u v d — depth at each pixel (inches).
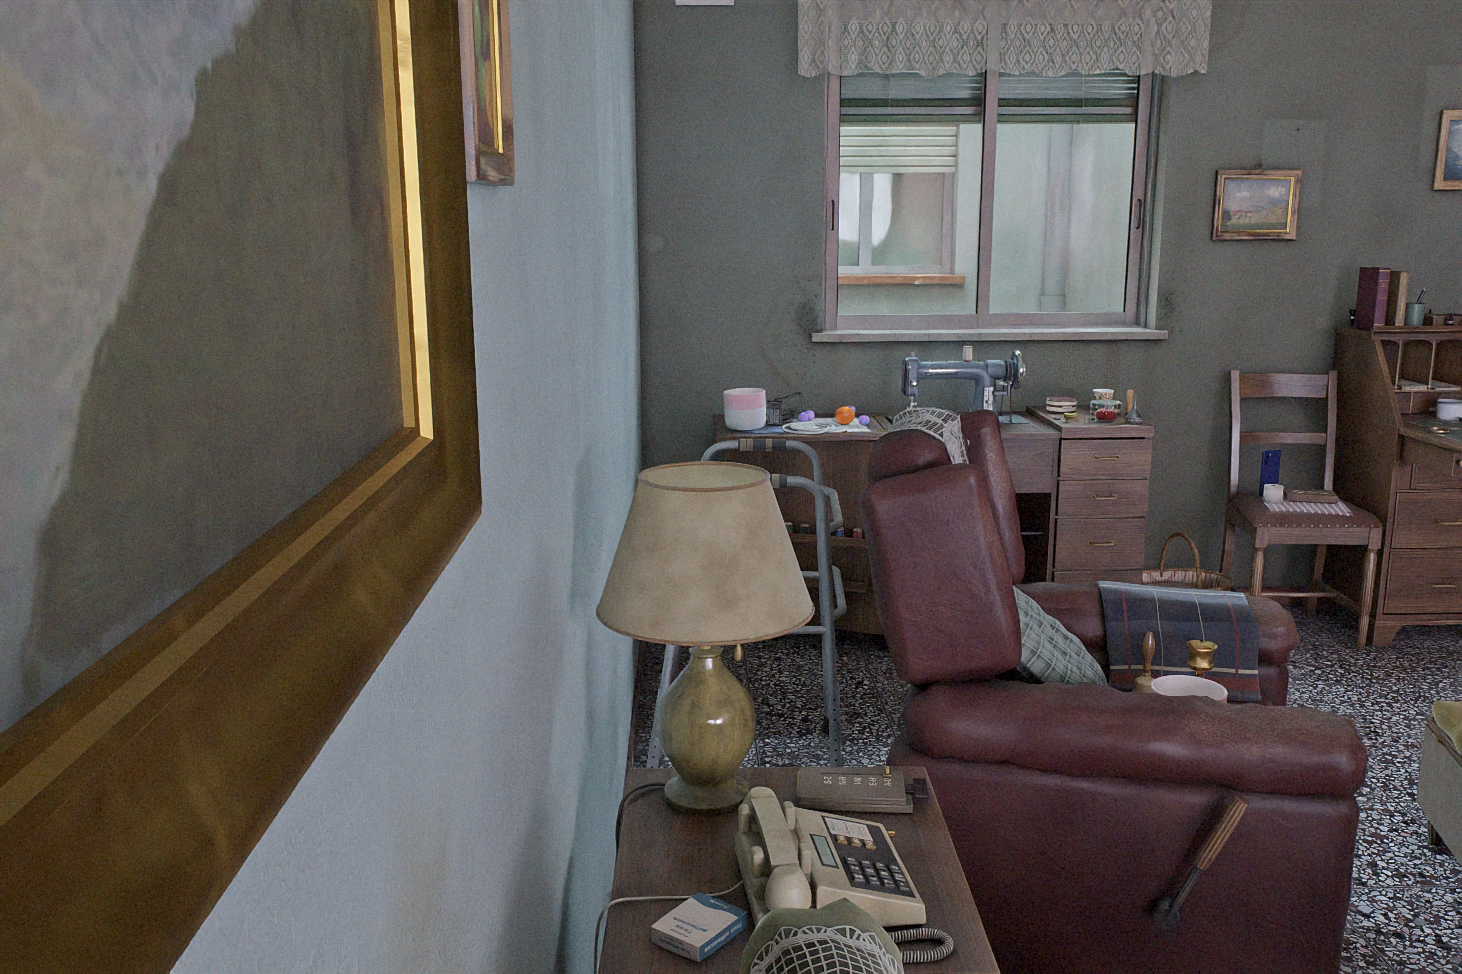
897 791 71.48
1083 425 160.74
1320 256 176.36
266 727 16.61
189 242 16.42
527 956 51.55
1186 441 181.52
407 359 28.26
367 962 26.49
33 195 12.52
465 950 37.73
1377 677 158.11
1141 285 180.75
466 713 38.34
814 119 169.92
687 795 71.50
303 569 19.09
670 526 65.77
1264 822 84.27
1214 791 84.96
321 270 22.30
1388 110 172.32
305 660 18.78
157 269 15.42
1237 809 82.21
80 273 13.47
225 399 17.63
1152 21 173.77
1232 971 86.94
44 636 12.63
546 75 62.18
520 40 52.58
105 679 13.38
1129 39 167.13
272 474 19.57
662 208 171.77
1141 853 86.68
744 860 62.53
